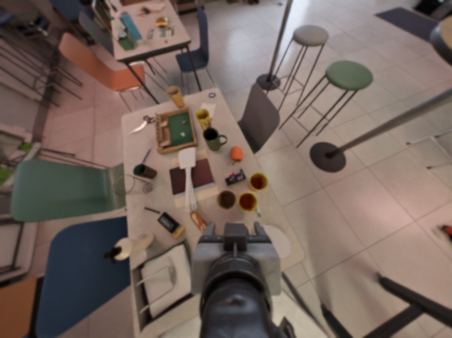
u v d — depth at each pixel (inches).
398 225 44.60
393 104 65.80
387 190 49.35
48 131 66.45
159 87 76.95
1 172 30.55
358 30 94.20
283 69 79.65
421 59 78.98
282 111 66.44
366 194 48.98
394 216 45.73
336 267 40.63
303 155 56.25
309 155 56.16
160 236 20.28
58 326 15.73
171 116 29.56
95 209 29.67
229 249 5.46
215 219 20.99
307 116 64.62
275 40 92.71
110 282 21.87
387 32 91.90
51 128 67.18
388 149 56.02
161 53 44.10
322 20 101.69
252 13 110.36
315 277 39.86
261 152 57.55
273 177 52.82
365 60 80.42
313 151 56.07
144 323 14.91
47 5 92.47
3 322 32.19
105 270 21.95
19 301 35.28
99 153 60.18
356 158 54.88
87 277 19.69
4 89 58.84
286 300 19.56
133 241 16.31
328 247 42.78
